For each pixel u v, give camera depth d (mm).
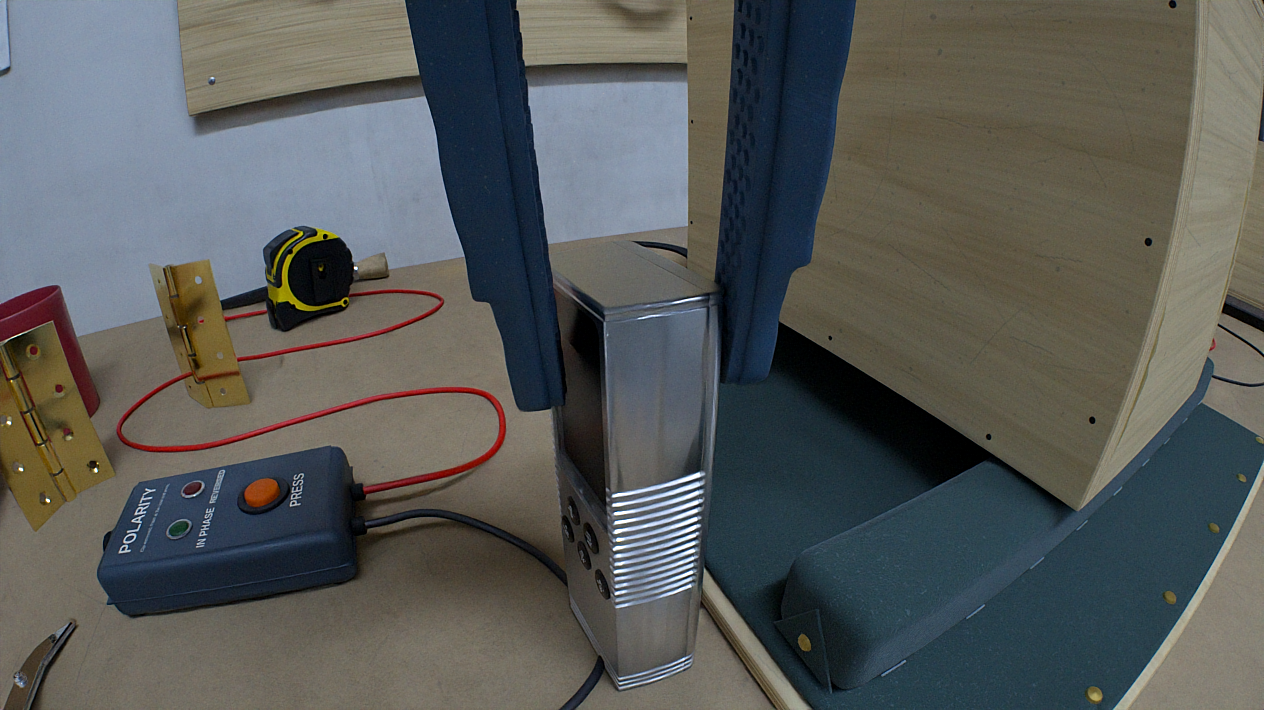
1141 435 160
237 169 498
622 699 164
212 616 185
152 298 506
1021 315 163
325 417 326
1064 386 150
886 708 136
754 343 121
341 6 459
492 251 97
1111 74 112
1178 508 180
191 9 400
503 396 344
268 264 437
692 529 142
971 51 155
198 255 513
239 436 300
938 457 242
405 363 389
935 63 171
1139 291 120
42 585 179
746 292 111
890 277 219
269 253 427
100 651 157
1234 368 315
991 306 174
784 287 112
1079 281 139
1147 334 120
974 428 189
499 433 302
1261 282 400
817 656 145
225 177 496
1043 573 170
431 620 194
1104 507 193
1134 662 124
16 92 356
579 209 656
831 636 140
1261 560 151
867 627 131
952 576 140
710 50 299
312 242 446
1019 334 165
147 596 172
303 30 455
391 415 327
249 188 510
